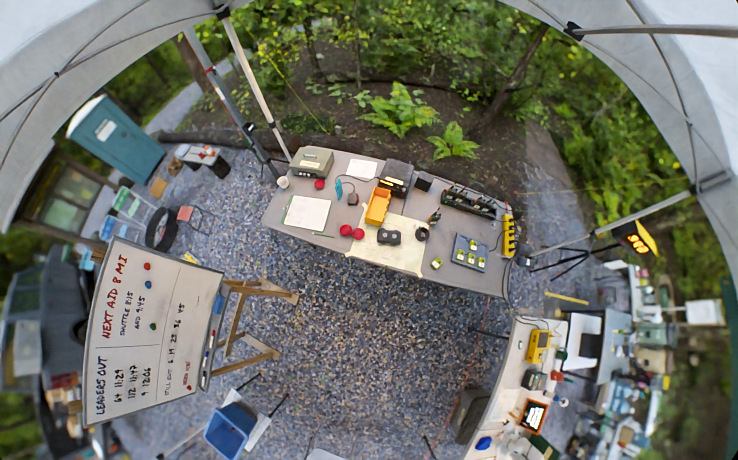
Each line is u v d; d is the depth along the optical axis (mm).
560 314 1400
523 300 1540
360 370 1359
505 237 1030
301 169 1150
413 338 1479
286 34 1574
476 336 1447
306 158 1157
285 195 1171
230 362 1287
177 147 2642
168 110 3935
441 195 1158
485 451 464
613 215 1834
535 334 752
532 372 637
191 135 2381
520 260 1655
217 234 1844
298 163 1142
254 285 1484
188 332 538
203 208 1976
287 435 988
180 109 3645
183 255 1712
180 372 435
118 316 218
